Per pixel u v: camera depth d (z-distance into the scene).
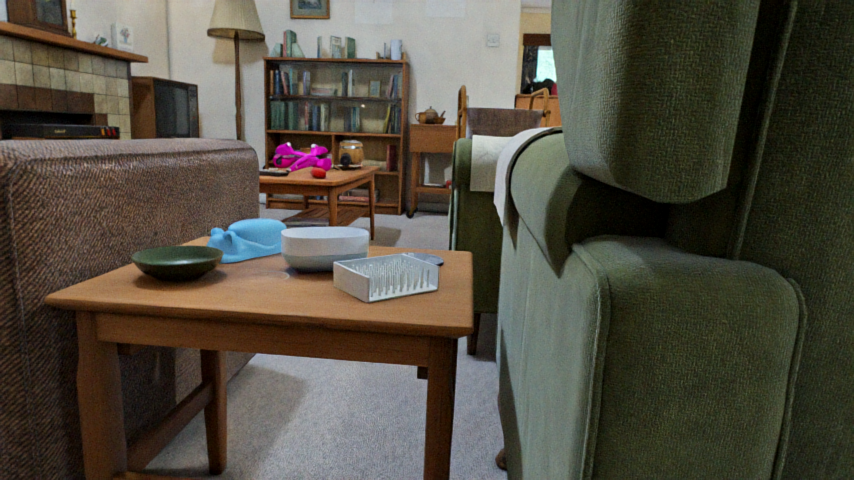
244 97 4.419
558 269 0.381
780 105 0.265
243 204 1.226
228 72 4.395
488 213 1.448
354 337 0.588
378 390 1.326
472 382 1.388
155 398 0.905
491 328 1.785
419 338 0.580
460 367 1.476
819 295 0.286
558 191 0.370
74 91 2.814
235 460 1.024
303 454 1.052
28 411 0.659
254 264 0.767
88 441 0.641
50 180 0.659
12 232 0.618
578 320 0.313
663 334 0.272
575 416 0.310
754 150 0.274
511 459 0.614
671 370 0.274
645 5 0.229
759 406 0.273
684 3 0.222
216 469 0.975
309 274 0.725
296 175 2.335
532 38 7.885
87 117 2.975
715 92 0.231
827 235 0.275
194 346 0.610
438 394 0.585
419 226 3.708
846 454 0.310
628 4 0.236
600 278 0.286
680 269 0.280
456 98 4.249
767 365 0.270
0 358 0.636
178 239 0.945
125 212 0.797
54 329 0.675
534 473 0.436
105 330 0.618
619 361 0.279
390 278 0.647
